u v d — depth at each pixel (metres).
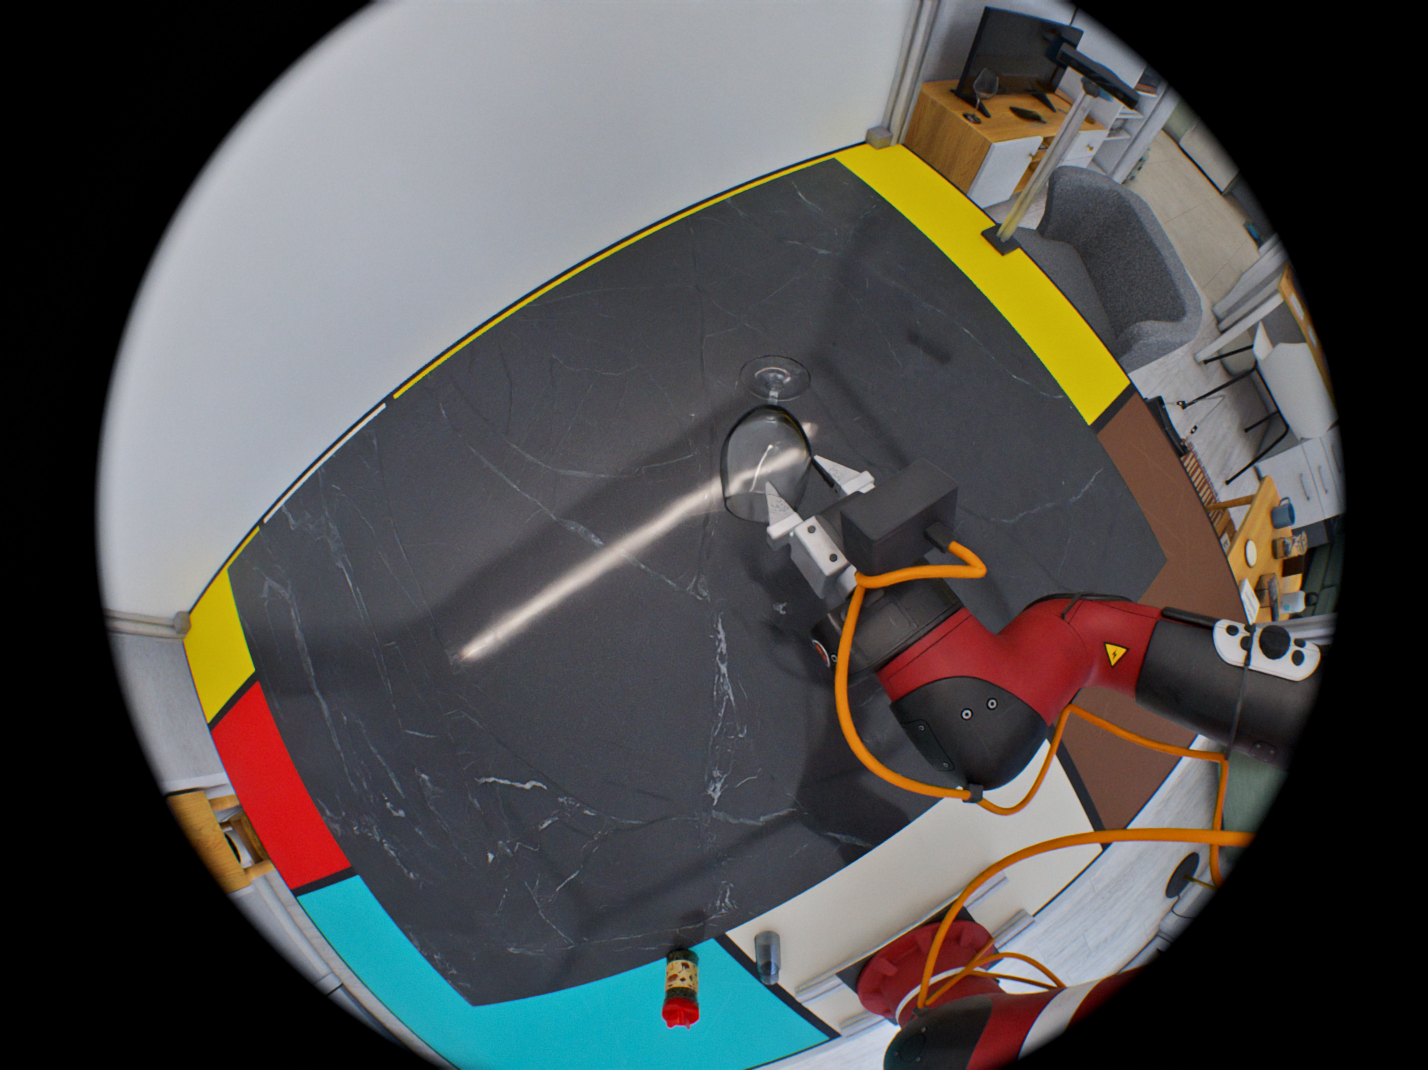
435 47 0.264
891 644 0.308
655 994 0.480
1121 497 0.613
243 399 0.450
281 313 0.409
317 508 0.635
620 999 0.476
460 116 0.366
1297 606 0.775
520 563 0.612
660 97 0.493
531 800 0.548
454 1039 0.424
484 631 0.595
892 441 0.635
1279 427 1.316
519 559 0.613
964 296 0.684
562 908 0.513
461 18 0.247
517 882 0.520
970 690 0.275
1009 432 0.636
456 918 0.501
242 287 0.332
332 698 0.573
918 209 0.728
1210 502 1.377
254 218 0.280
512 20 0.284
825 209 0.722
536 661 0.586
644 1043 0.450
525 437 0.647
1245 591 0.869
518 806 0.546
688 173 0.659
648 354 0.668
